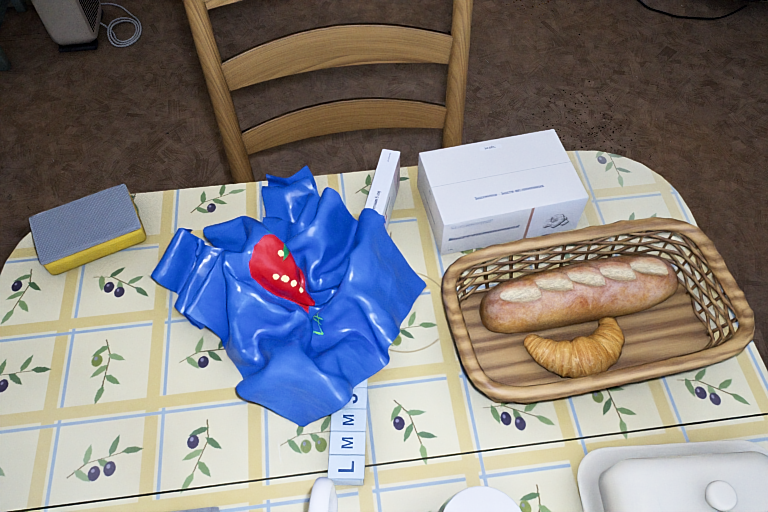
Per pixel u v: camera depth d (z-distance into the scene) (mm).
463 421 628
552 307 644
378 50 950
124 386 648
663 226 680
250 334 643
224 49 2047
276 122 998
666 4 2171
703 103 1916
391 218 762
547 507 584
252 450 612
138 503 586
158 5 2169
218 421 628
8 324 686
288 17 2134
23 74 1985
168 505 585
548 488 593
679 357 594
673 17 2134
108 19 2129
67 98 1928
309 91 1944
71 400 640
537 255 683
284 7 2162
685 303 692
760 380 650
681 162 1790
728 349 599
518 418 629
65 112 1896
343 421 607
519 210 694
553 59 2021
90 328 683
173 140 1836
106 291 708
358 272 631
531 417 630
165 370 657
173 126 1865
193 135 1846
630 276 661
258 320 643
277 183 773
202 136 1844
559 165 729
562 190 709
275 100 1923
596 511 574
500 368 652
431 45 943
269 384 587
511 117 1885
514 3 2174
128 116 1887
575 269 660
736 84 1960
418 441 617
